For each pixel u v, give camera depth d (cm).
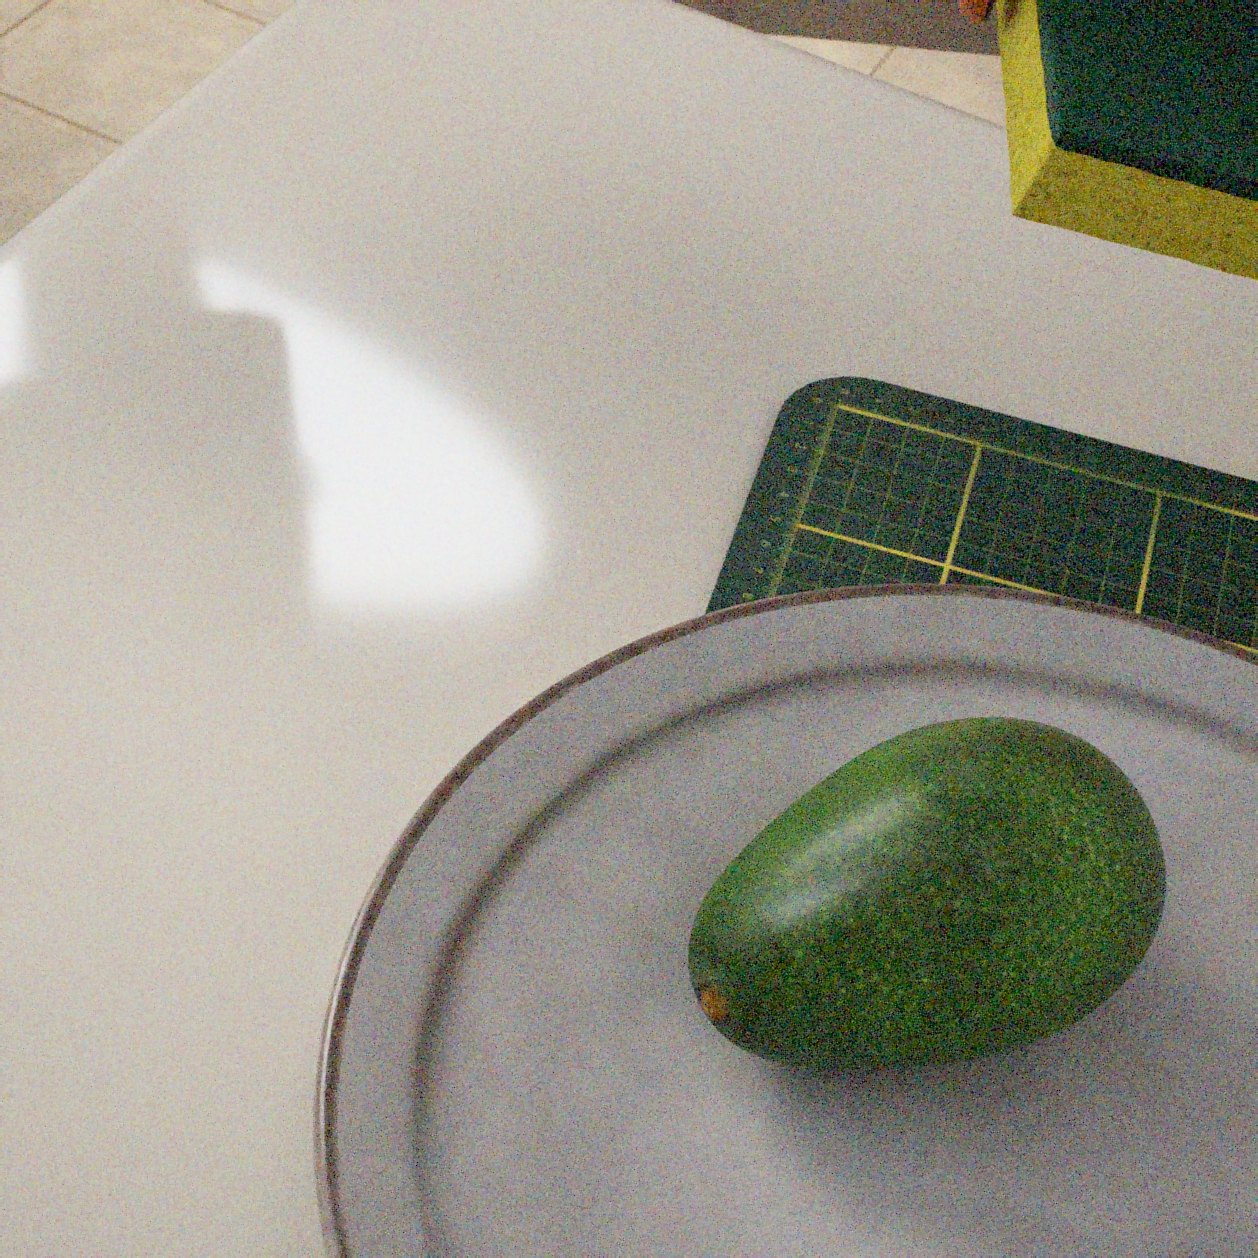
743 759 53.1
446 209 70.4
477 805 49.6
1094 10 48.6
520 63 75.8
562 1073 48.1
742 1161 48.5
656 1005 50.2
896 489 63.9
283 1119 49.4
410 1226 43.4
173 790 54.8
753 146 74.2
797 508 63.0
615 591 60.6
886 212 72.6
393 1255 42.7
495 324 67.1
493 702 57.6
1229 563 63.4
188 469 61.9
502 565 60.8
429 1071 46.2
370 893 47.4
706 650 53.3
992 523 63.4
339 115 72.9
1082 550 63.1
